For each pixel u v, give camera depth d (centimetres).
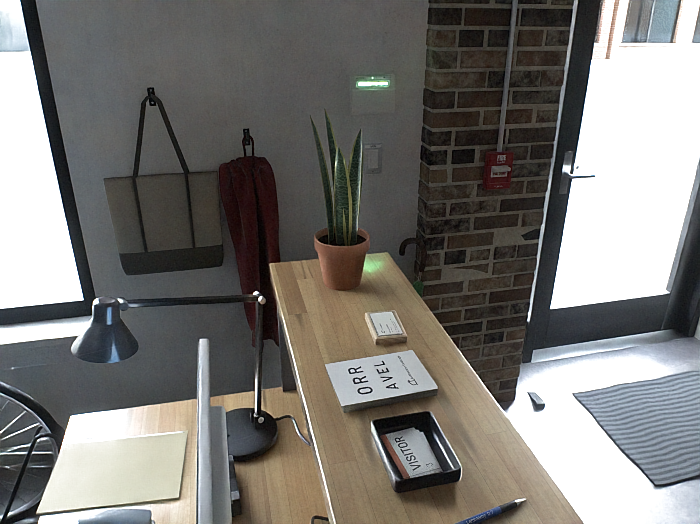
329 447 85.1
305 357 106.7
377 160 206.5
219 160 197.6
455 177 211.2
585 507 209.5
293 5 182.6
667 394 269.7
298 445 137.1
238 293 220.5
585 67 243.0
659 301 311.3
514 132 209.0
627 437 242.9
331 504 75.4
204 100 188.2
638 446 237.8
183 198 195.1
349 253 125.2
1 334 207.0
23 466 188.0
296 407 150.0
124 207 191.2
